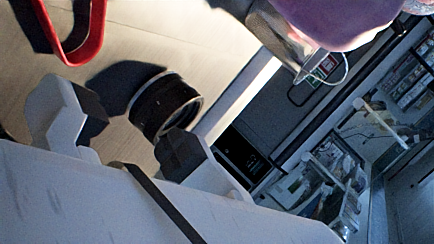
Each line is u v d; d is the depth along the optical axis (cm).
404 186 1048.9
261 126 294.2
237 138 299.5
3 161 8.4
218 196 14.6
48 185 8.9
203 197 13.6
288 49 40.1
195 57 38.8
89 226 9.1
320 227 20.7
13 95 23.6
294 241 17.1
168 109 33.4
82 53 24.6
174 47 34.0
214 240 12.5
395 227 822.0
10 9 19.0
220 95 54.5
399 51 264.6
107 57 27.8
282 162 293.1
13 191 8.2
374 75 270.2
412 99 1157.2
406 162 1210.8
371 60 265.7
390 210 915.1
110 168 11.0
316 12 24.5
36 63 23.1
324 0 23.7
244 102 60.0
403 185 1065.9
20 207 8.1
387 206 923.2
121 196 10.5
